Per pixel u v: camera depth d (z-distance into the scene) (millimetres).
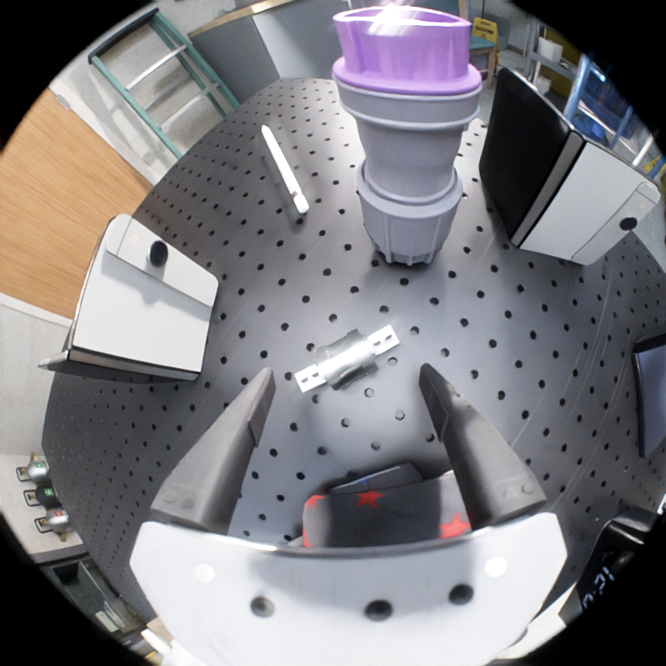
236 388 195
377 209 127
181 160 293
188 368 189
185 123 953
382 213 128
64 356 90
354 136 231
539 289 163
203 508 64
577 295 153
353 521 130
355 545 123
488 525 56
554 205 113
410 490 127
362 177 131
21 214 470
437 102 58
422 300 181
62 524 708
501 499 59
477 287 175
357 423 172
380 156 96
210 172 265
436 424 114
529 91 74
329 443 173
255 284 211
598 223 105
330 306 194
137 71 509
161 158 1001
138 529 186
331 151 231
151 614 152
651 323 122
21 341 737
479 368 163
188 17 407
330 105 254
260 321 203
